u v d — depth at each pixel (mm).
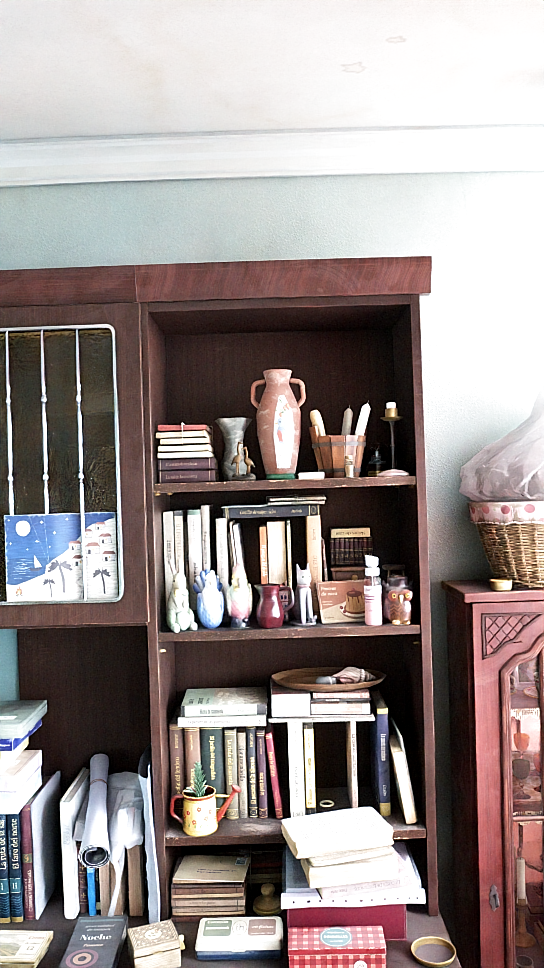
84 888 1715
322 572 1867
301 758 1728
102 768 1832
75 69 1565
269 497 1927
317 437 1729
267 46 1508
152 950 1487
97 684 1923
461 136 1888
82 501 1647
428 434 1948
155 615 1665
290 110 1774
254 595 1925
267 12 1397
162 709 1699
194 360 1930
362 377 1930
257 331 1916
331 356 1930
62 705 1923
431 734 1663
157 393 1777
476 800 1712
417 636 1712
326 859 1524
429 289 1664
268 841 1664
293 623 1708
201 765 1709
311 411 1744
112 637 1924
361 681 1792
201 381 1929
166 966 1497
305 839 1548
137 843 1677
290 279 1656
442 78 1647
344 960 1456
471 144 1914
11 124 1790
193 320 1769
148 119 1794
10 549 1640
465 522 1946
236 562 1783
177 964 1505
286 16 1411
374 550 1926
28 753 1791
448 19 1432
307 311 1715
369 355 1930
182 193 1954
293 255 1952
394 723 1806
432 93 1712
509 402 1949
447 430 1948
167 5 1366
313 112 1787
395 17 1423
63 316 1652
